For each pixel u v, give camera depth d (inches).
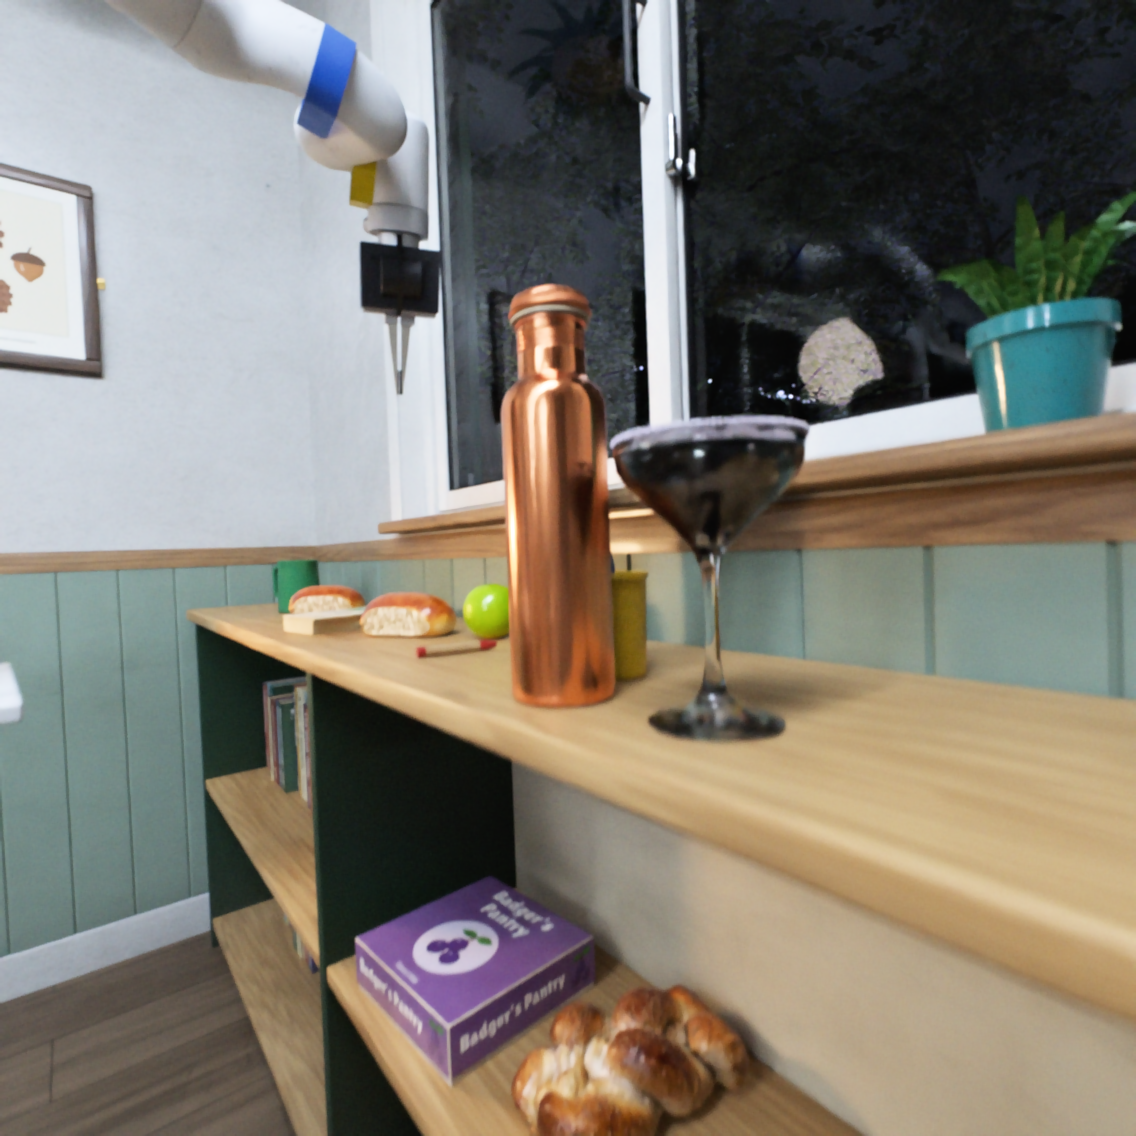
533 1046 25.63
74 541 55.77
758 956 24.45
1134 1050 15.73
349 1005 28.57
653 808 11.84
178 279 60.62
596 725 15.10
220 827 59.43
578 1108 20.27
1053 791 10.28
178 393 60.60
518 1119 22.36
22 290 53.23
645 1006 23.78
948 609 19.17
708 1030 22.99
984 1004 18.33
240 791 55.36
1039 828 9.01
